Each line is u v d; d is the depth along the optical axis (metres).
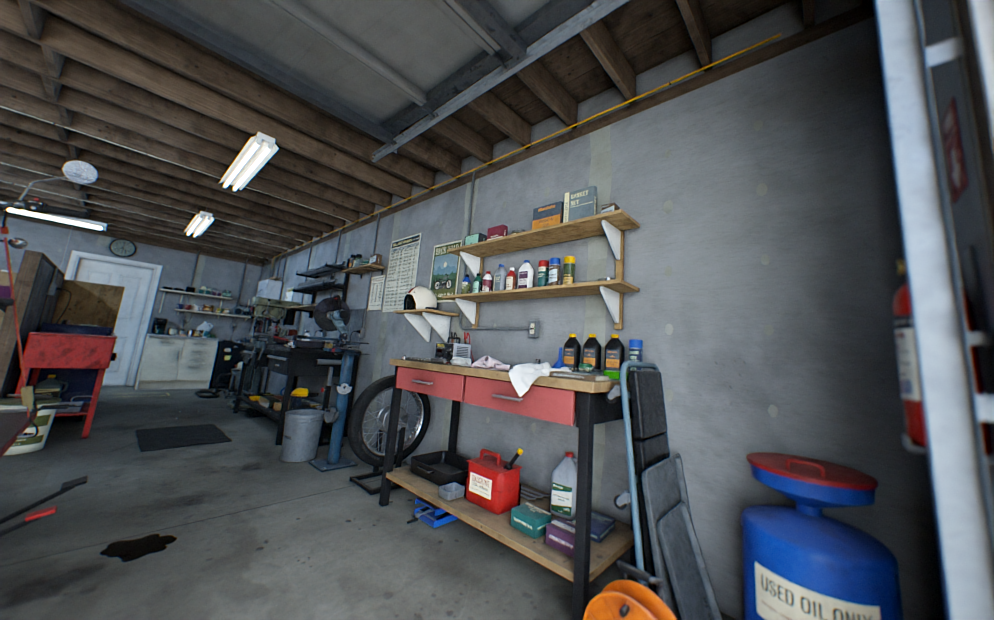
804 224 1.467
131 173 3.601
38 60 2.207
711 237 1.698
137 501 2.007
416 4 1.366
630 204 2.012
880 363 1.256
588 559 1.293
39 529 1.670
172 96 2.365
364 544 1.737
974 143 0.652
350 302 4.271
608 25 1.827
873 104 1.387
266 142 2.579
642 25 1.814
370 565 1.575
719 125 1.761
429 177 3.421
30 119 2.906
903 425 1.196
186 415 4.150
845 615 0.919
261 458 2.863
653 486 1.337
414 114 1.951
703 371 1.623
